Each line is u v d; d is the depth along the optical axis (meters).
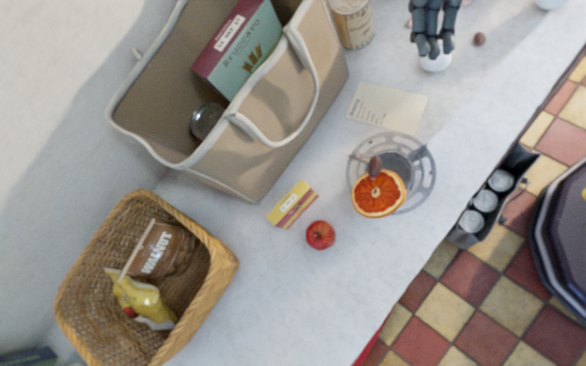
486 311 1.204
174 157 0.543
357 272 0.613
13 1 0.406
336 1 0.634
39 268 0.658
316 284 0.629
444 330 1.227
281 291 0.644
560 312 1.147
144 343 0.699
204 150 0.446
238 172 0.545
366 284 0.604
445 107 0.637
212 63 0.553
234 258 0.652
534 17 0.630
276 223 0.599
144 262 0.592
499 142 0.597
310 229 0.609
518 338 1.163
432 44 0.386
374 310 0.591
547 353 1.128
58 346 0.757
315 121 0.663
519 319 1.171
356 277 0.612
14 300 0.655
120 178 0.689
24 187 0.545
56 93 0.503
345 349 0.590
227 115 0.433
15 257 0.604
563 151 1.252
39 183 0.561
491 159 0.594
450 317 1.230
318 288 0.627
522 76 0.611
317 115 0.655
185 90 0.636
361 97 0.688
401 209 0.618
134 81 0.525
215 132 0.443
